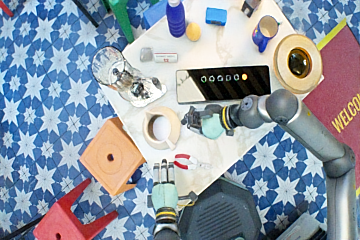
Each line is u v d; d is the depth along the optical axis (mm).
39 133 1647
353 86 1619
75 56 1665
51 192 1627
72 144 1639
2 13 1696
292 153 1613
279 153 1614
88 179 1606
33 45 1676
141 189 1619
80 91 1654
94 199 1621
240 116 561
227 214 1349
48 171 1634
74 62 1664
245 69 841
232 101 885
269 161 1613
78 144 1638
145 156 890
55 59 1667
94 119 1644
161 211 593
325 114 1615
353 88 1619
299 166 1608
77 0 1303
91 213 1617
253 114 535
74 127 1644
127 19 1403
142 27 1666
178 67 901
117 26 1669
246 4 835
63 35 1674
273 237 1590
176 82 842
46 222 1174
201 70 843
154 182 634
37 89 1661
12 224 1621
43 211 1622
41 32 1679
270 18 816
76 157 1635
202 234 1347
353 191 530
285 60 774
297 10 1654
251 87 838
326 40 1640
